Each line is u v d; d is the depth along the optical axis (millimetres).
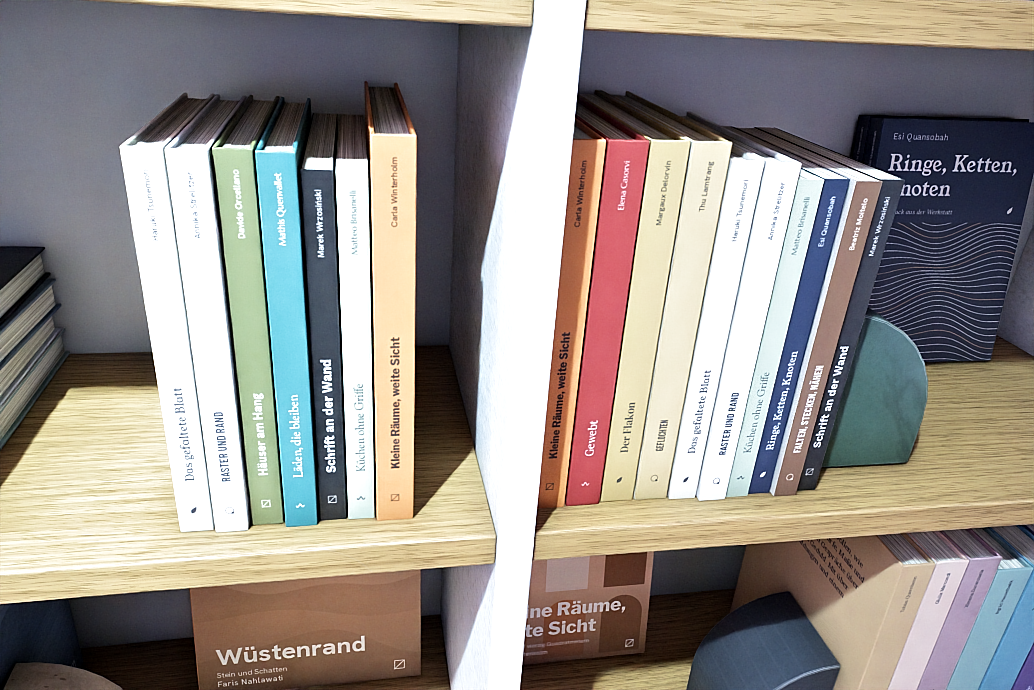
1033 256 813
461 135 629
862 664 680
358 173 412
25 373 602
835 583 715
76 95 602
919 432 658
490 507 531
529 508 494
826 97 711
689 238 464
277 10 347
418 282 720
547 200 405
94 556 467
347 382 466
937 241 740
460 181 642
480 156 536
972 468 614
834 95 711
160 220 403
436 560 505
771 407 532
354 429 481
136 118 616
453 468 569
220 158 396
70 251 652
